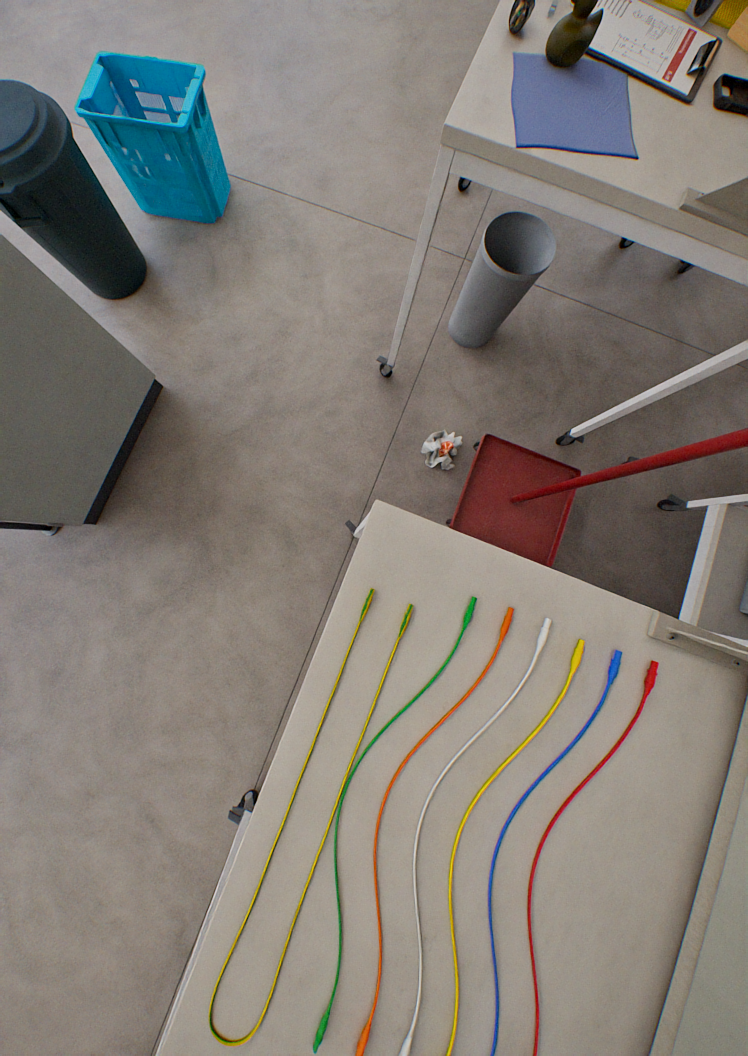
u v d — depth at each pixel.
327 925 0.346
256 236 1.267
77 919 0.991
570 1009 0.341
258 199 1.287
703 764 0.372
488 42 0.482
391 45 1.389
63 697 1.064
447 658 0.377
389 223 1.286
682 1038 0.305
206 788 1.043
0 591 1.098
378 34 1.395
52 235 0.935
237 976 0.338
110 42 1.365
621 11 0.490
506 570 0.393
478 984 0.342
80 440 0.903
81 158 0.877
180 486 1.151
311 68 1.366
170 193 1.167
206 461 1.163
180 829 1.028
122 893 1.003
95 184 0.935
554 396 1.218
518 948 0.347
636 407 0.858
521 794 0.365
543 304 1.260
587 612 0.389
